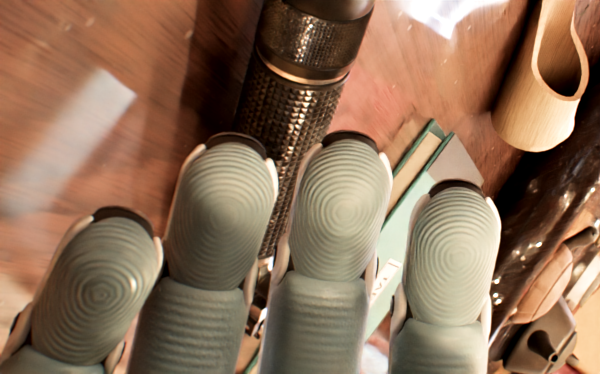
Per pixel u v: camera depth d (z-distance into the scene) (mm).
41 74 192
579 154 684
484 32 434
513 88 501
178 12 219
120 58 211
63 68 196
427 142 444
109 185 238
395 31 341
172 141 252
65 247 116
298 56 235
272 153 256
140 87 224
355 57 247
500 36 461
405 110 404
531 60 482
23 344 123
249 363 429
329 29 230
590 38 655
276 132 252
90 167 226
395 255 487
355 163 139
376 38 330
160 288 138
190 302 137
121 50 210
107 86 213
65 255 115
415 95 403
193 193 129
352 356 151
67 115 207
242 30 249
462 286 144
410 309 151
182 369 137
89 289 115
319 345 147
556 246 693
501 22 448
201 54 239
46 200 219
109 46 205
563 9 500
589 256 1200
